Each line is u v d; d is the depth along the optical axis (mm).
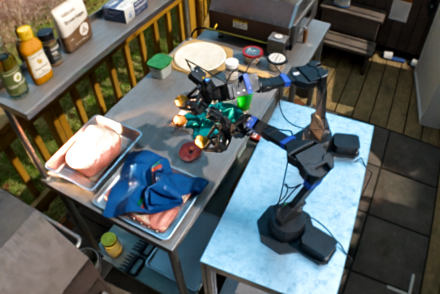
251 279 1207
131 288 2001
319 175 952
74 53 1225
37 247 972
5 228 949
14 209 991
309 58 2042
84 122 2227
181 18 2820
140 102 1693
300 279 1200
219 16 2064
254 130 1175
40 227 989
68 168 1435
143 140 1529
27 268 941
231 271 1228
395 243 2139
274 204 1406
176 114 1631
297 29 1946
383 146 2677
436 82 2613
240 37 2042
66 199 1505
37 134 1902
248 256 1264
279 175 1500
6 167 3026
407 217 2258
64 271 1008
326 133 1476
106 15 1357
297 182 1474
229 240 1308
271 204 1407
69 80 1136
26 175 1921
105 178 1357
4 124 1624
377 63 3397
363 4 3292
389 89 3130
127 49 2361
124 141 1528
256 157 1567
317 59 2489
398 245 2129
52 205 2805
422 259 2055
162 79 1806
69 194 1349
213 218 2024
